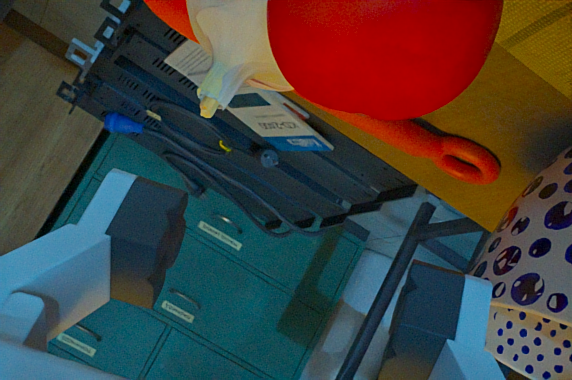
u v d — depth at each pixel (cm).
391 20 21.4
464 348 15.0
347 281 348.6
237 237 335.1
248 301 333.9
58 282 15.3
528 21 28.5
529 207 31.5
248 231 336.8
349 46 21.8
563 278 28.6
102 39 156.7
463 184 43.0
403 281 371.3
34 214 311.6
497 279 30.2
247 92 143.5
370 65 22.1
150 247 15.6
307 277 343.1
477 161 38.2
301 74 23.2
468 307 15.7
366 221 346.4
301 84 23.7
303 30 22.2
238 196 208.7
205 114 28.5
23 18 322.5
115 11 142.9
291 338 338.3
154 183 16.7
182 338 323.9
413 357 15.8
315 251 345.3
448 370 15.2
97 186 319.1
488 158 38.2
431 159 42.2
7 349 12.8
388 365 16.1
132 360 316.9
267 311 336.1
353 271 374.9
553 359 36.7
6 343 12.9
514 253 30.4
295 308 340.1
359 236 353.8
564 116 33.0
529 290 29.0
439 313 15.5
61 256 15.0
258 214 214.6
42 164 314.3
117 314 316.8
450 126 38.2
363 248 352.5
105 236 15.6
